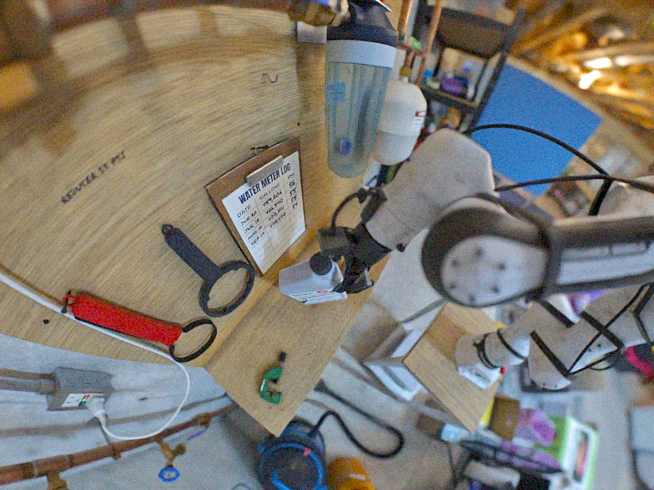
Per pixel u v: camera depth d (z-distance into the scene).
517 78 0.741
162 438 0.279
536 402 0.858
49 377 0.097
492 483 0.355
